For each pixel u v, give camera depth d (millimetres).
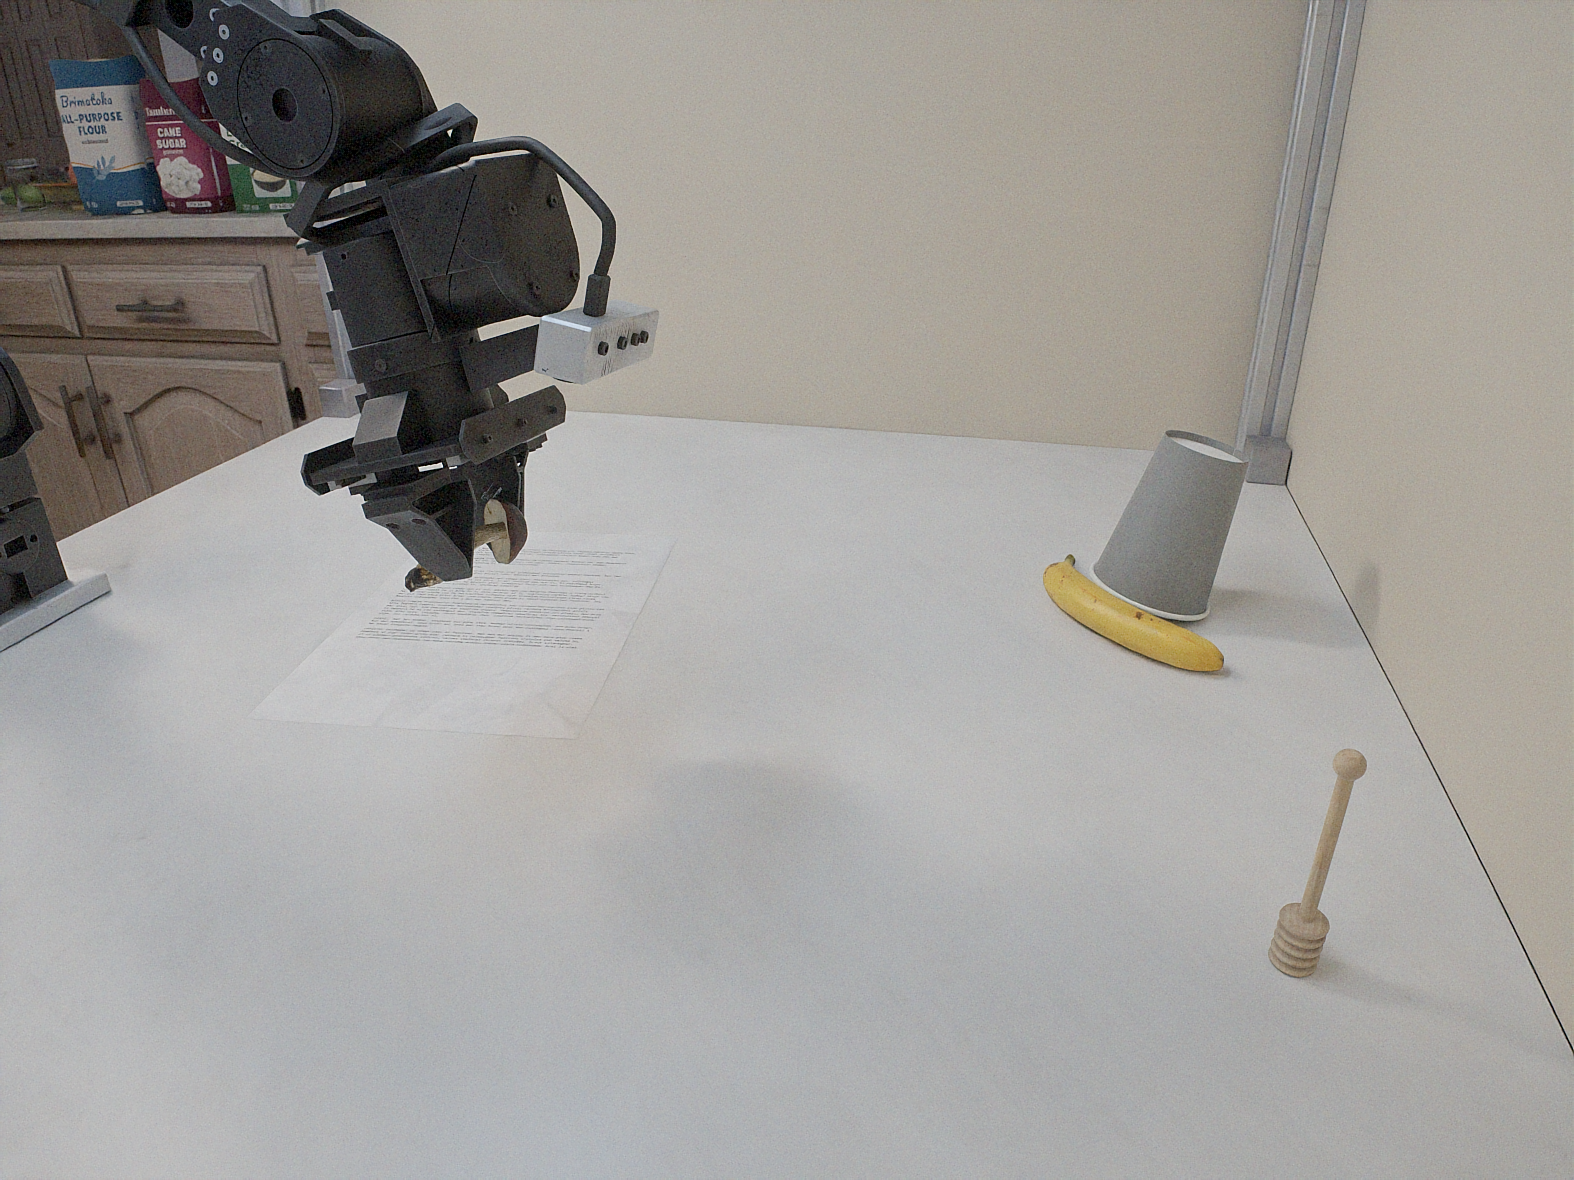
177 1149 355
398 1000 420
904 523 879
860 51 954
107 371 1781
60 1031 401
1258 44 873
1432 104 645
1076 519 885
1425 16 666
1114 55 905
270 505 931
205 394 1763
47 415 1866
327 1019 410
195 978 428
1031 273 1005
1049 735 592
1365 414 741
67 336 1786
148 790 547
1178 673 653
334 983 428
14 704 625
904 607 739
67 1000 415
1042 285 1008
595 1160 356
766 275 1070
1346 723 599
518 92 1047
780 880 486
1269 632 700
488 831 518
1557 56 475
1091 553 821
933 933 454
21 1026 402
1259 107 895
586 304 452
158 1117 367
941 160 980
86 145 1655
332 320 1172
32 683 648
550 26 1010
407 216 434
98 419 1790
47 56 6272
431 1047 399
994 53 928
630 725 605
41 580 730
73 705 624
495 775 561
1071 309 1011
